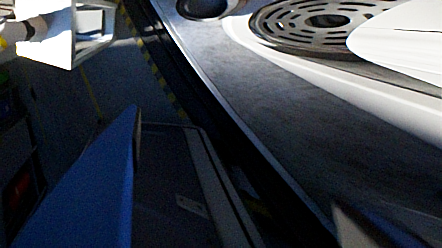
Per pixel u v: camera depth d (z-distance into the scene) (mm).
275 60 291
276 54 282
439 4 144
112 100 1464
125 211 56
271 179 729
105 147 69
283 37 310
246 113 353
